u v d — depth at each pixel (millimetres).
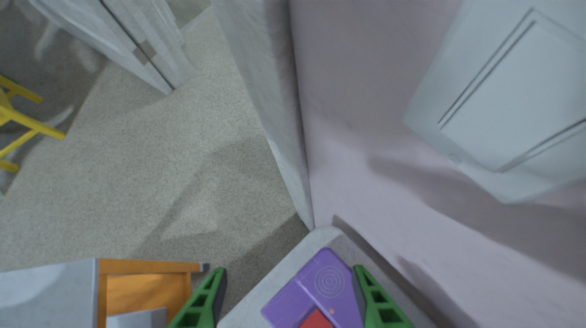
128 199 1384
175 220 1342
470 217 199
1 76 1373
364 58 163
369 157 256
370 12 135
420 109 148
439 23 113
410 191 242
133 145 1457
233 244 1296
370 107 195
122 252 1319
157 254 1306
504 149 120
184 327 133
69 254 1332
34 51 1655
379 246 494
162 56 1321
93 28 1241
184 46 1597
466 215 201
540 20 81
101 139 1478
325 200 569
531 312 233
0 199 1419
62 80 1590
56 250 1341
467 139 130
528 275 196
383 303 147
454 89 122
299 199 757
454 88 122
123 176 1417
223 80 1523
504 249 195
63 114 1532
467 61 108
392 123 189
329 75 206
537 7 80
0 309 621
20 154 1486
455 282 324
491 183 147
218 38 1596
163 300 1041
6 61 1649
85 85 1571
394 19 128
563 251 152
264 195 1346
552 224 144
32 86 1592
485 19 93
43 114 1540
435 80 127
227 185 1370
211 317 147
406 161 211
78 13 1175
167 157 1428
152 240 1324
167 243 1316
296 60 229
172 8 1673
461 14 98
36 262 1332
